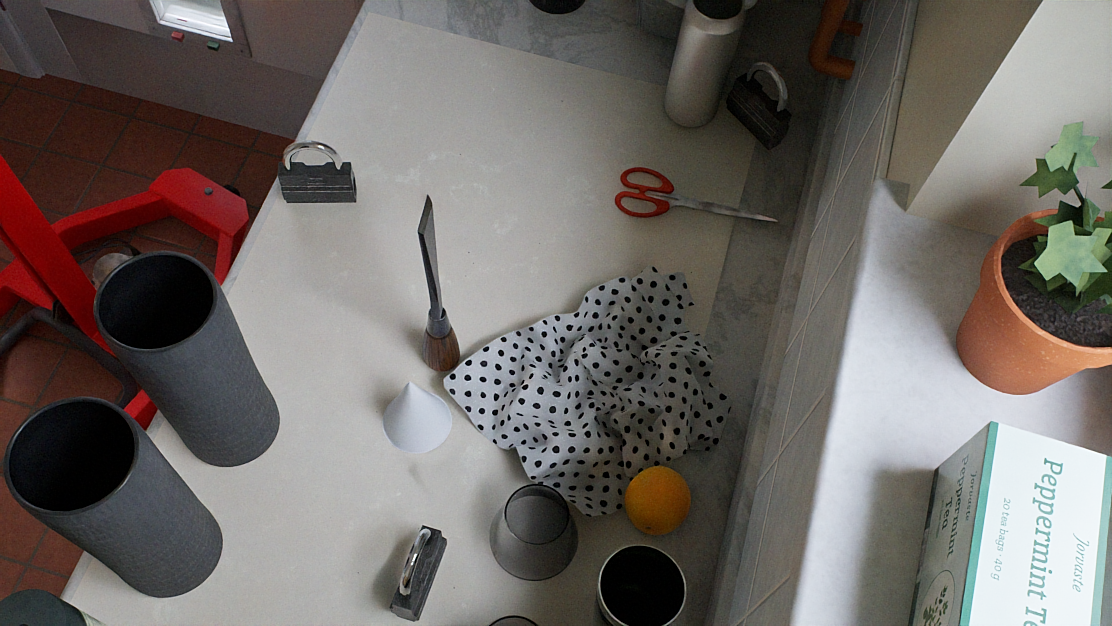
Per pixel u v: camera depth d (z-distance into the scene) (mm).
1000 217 671
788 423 862
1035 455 537
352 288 1084
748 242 1126
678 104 1156
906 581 583
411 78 1211
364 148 1164
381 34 1239
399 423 979
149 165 2264
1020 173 632
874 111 894
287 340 1055
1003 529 519
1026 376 605
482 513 978
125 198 2122
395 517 974
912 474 612
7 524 1903
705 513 987
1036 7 530
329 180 1092
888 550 591
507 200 1139
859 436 621
